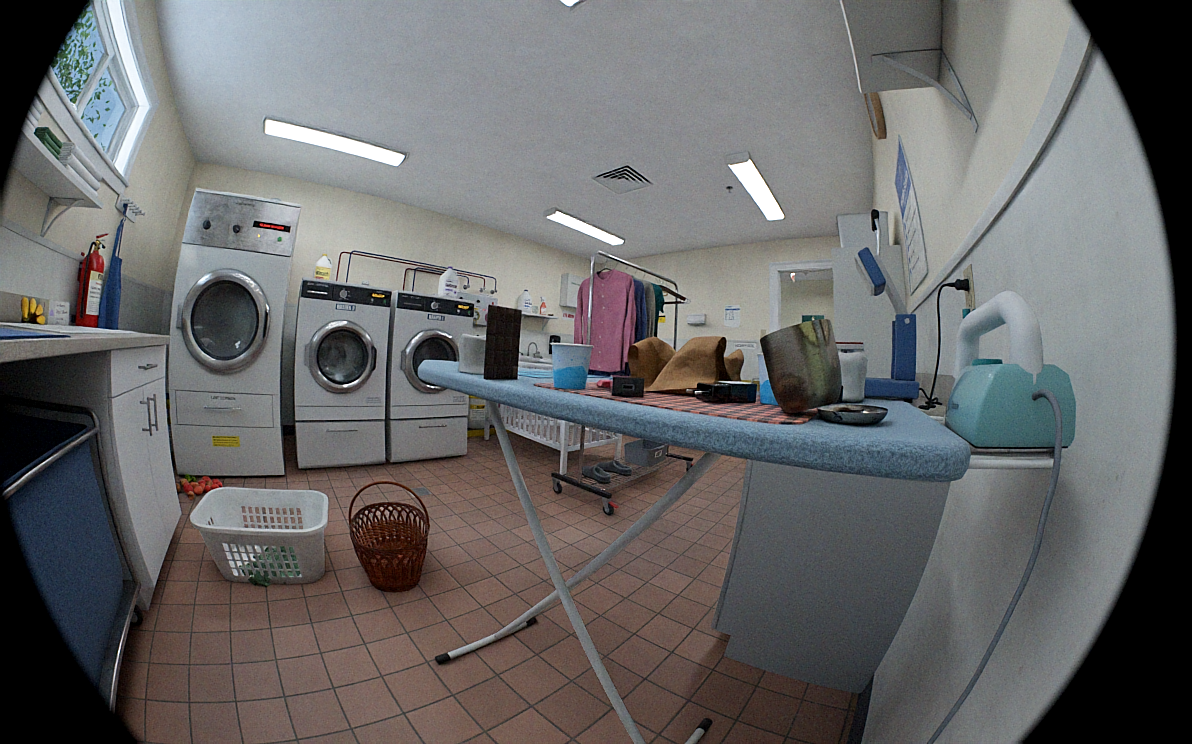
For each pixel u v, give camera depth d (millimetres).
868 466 186
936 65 300
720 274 4244
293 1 720
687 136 2050
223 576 665
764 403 382
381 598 936
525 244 4565
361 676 557
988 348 354
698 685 660
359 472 2094
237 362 1459
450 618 924
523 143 2290
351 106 1640
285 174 2320
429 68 1438
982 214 320
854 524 618
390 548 1240
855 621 541
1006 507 207
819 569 654
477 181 2904
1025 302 132
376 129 1951
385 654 676
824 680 534
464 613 966
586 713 581
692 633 906
